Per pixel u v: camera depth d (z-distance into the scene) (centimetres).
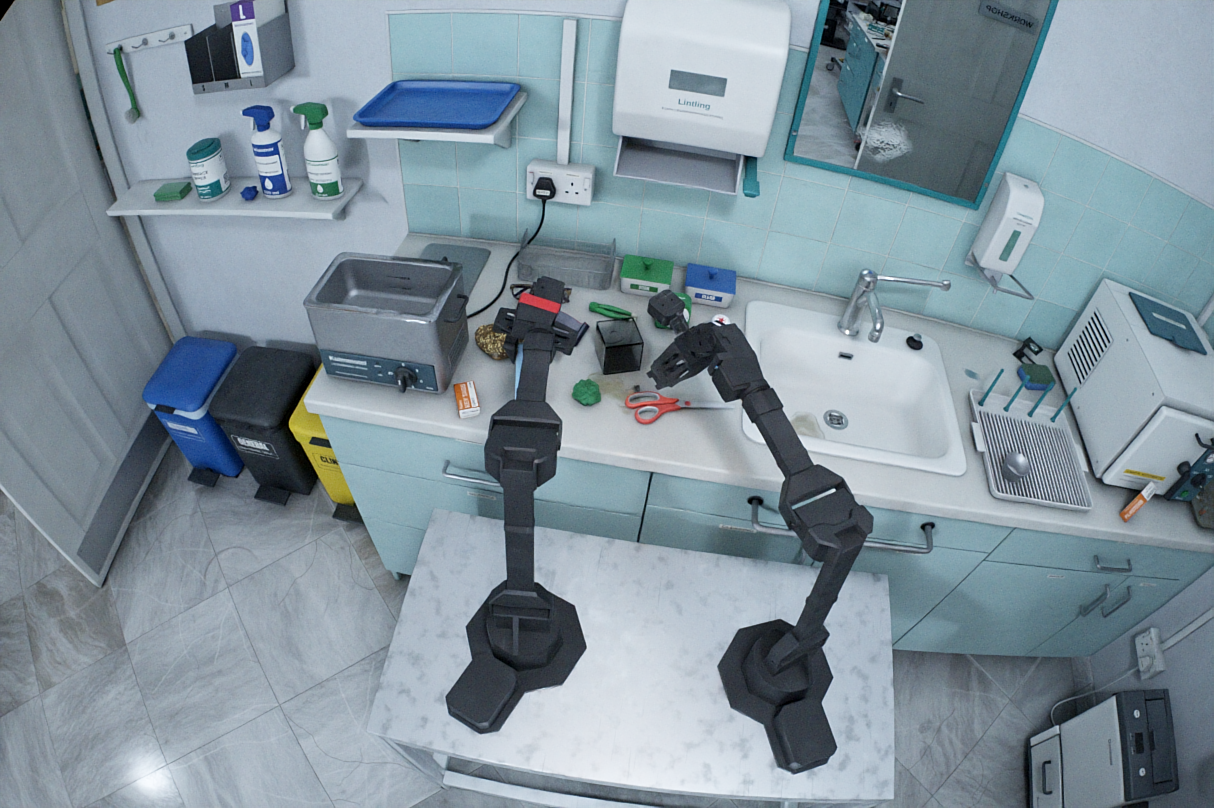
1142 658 146.8
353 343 115.8
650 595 122.5
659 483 129.7
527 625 105.2
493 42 117.2
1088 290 138.9
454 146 138.1
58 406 146.1
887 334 149.2
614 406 127.9
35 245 123.2
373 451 135.7
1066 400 132.4
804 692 106.7
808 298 155.8
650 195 143.2
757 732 106.8
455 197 149.2
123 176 145.9
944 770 165.8
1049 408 138.7
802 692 106.1
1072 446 132.1
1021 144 115.1
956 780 163.5
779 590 125.3
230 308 188.8
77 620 161.7
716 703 109.9
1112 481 122.0
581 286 148.7
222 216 159.2
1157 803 122.0
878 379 150.9
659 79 104.7
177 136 137.3
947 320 156.3
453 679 108.0
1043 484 124.1
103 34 108.8
